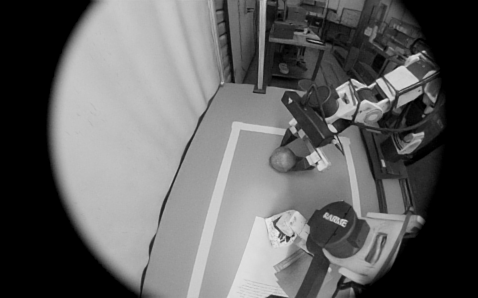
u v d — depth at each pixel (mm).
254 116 494
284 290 160
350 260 72
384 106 177
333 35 3343
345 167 351
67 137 78
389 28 2471
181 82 349
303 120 204
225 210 298
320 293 141
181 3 241
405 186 252
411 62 125
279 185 336
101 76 121
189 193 323
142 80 210
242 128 460
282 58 1947
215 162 383
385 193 272
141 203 221
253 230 265
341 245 77
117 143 167
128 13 123
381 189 268
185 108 383
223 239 251
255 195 322
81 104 97
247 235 258
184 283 168
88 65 94
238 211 296
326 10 2785
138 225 193
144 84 217
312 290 87
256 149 408
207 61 461
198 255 221
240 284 178
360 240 68
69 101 77
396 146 275
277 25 1099
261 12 324
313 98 249
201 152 405
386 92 168
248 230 266
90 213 96
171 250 220
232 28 1060
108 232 116
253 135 441
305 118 199
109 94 142
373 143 367
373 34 1306
